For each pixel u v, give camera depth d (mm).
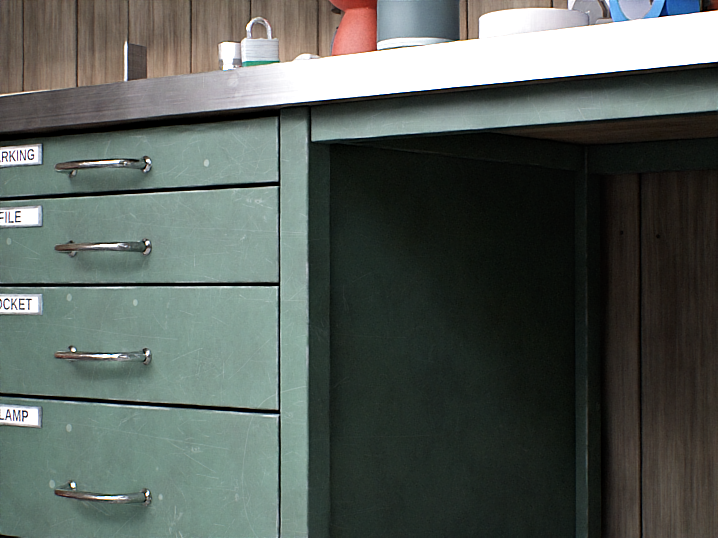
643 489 2153
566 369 2119
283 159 1677
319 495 1667
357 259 1753
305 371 1655
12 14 2992
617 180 2184
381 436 1785
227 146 1728
